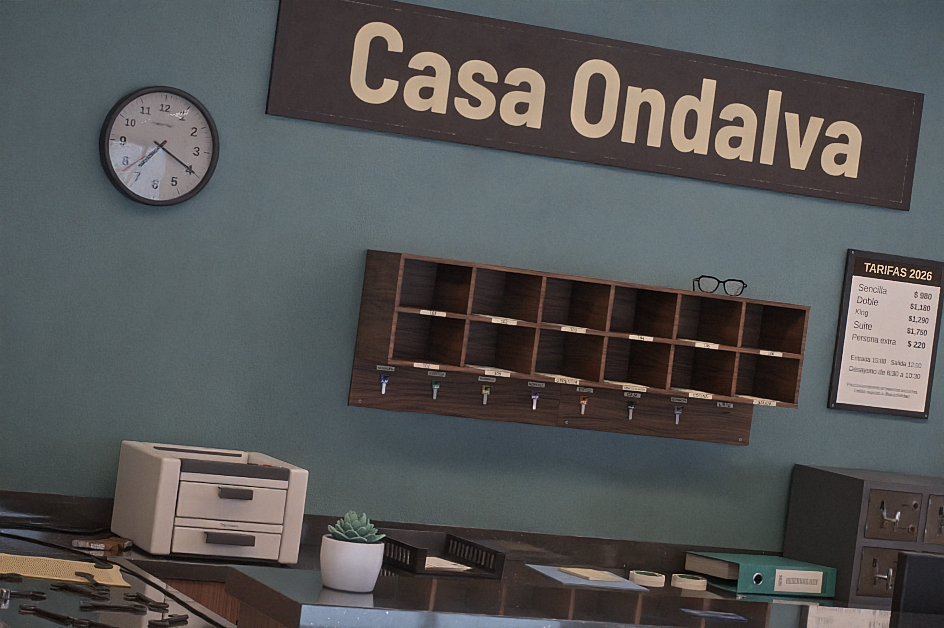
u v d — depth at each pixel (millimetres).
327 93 6202
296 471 5780
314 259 6239
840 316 6874
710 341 6617
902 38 6908
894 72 6905
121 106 5961
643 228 6616
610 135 6534
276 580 3198
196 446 6145
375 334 6175
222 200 6129
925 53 6943
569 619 3184
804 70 6786
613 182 6569
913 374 6980
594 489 6610
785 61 6759
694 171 6646
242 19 6118
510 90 6407
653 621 3269
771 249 6782
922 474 7036
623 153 6554
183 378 6119
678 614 3374
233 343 6166
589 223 6549
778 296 6802
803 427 6864
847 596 6509
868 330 6908
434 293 6366
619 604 3400
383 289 6159
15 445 5958
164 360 6096
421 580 3386
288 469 5771
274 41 6152
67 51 5944
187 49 6065
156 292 6076
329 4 6188
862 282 6889
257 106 6149
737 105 6685
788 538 6812
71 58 5949
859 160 6855
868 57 6867
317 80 6188
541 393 6514
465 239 6405
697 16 6638
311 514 6263
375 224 6300
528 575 6215
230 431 6179
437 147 6355
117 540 5763
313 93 6186
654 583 6390
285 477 5769
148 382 6083
